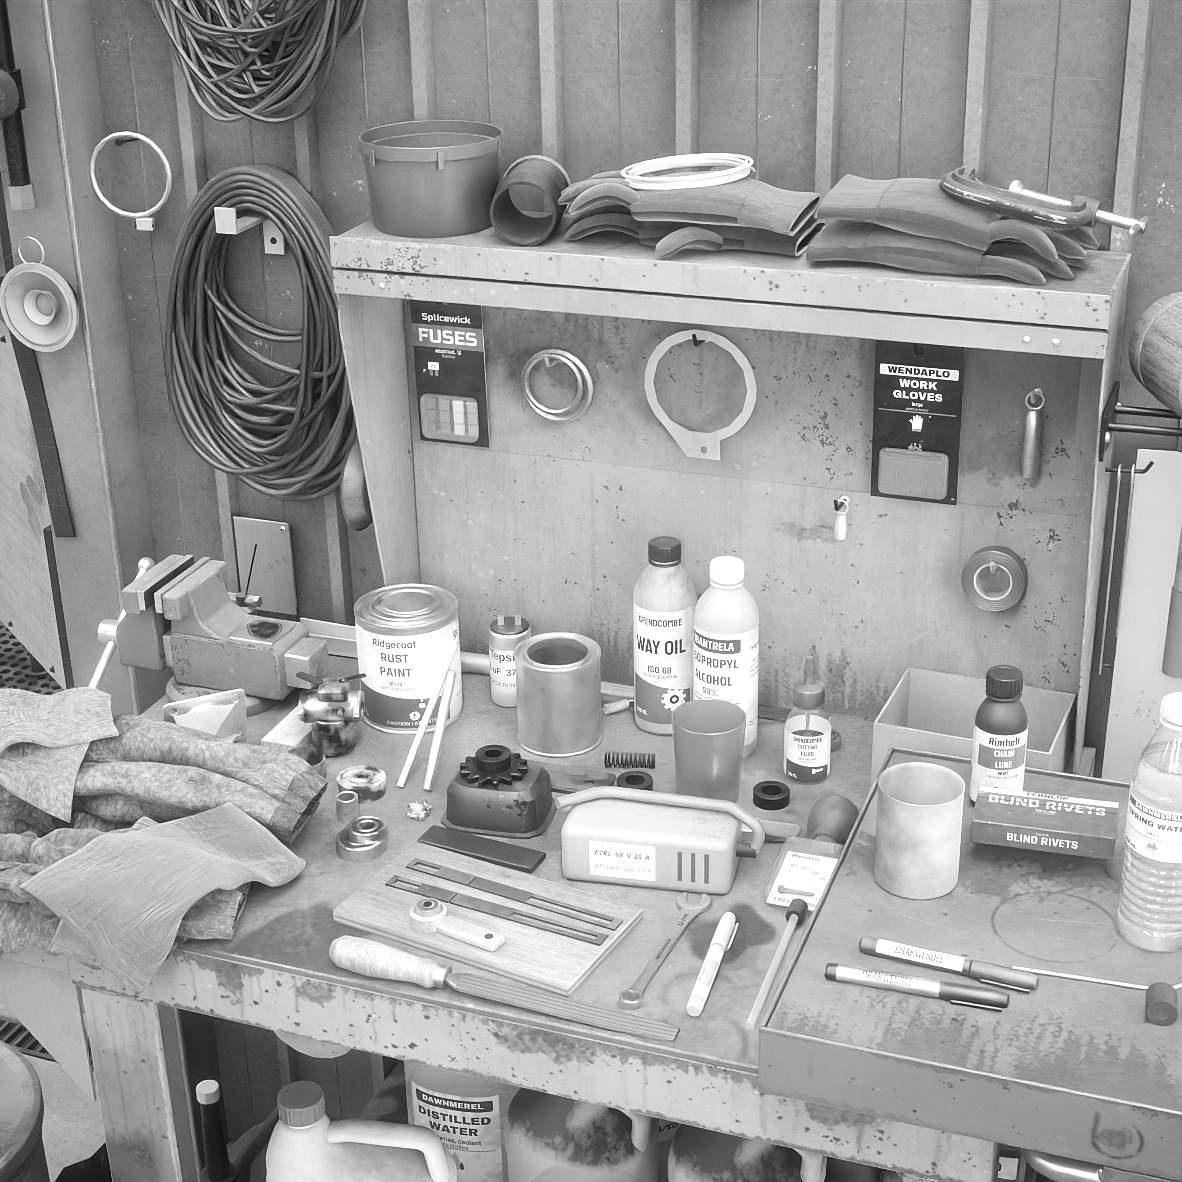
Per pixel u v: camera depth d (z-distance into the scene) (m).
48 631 3.044
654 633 1.935
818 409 1.886
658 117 1.882
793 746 1.873
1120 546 1.889
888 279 1.659
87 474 2.209
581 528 2.035
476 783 1.816
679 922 1.667
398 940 1.655
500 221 1.811
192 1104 2.570
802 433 1.902
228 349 2.132
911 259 1.671
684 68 1.837
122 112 2.093
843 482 1.907
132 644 2.073
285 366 2.079
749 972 1.606
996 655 1.924
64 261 2.104
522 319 1.961
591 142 1.917
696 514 1.980
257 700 2.042
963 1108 1.372
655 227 1.770
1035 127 1.760
